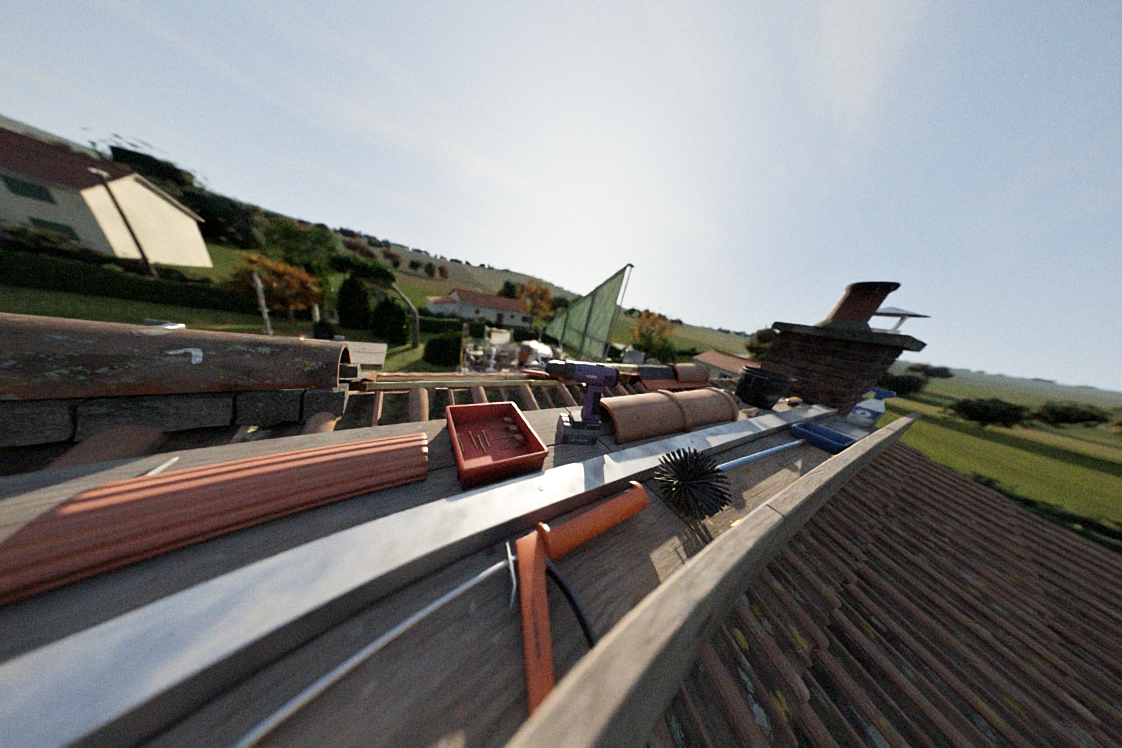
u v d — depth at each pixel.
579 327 7.439
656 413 0.878
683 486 0.530
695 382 1.868
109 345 0.563
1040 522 2.377
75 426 0.545
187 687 0.254
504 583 0.353
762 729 0.612
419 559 0.330
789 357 2.111
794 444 1.023
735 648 0.677
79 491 0.414
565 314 8.143
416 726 0.257
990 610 1.230
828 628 0.879
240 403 0.605
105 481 0.427
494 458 0.573
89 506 0.341
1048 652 1.176
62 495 0.409
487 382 1.201
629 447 0.760
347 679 0.273
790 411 1.477
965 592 1.303
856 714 0.744
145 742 0.259
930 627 1.045
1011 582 1.486
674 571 0.426
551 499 0.454
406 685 0.272
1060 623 1.436
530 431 0.634
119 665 0.257
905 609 1.069
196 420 0.587
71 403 0.540
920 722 0.808
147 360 0.569
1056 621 1.439
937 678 0.921
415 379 2.371
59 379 0.537
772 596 0.838
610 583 0.383
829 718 0.709
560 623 0.329
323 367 0.681
